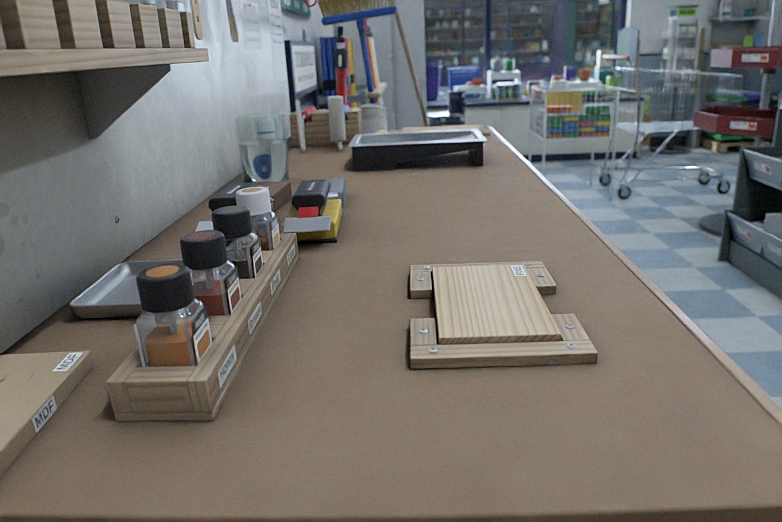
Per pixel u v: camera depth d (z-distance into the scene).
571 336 0.439
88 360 0.440
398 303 0.535
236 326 0.435
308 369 0.431
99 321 0.528
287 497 0.306
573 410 0.366
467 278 0.546
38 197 0.530
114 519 0.297
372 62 2.498
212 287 0.470
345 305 0.536
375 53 2.891
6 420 0.358
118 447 0.351
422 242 0.699
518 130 5.735
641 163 5.579
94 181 0.627
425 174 1.072
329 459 0.333
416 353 0.427
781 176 2.602
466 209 0.830
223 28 1.084
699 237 3.447
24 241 0.508
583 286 0.551
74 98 0.592
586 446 0.332
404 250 0.674
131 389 0.368
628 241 3.440
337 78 1.680
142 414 0.375
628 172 5.224
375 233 0.742
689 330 0.459
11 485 0.321
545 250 0.651
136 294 0.578
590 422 0.353
